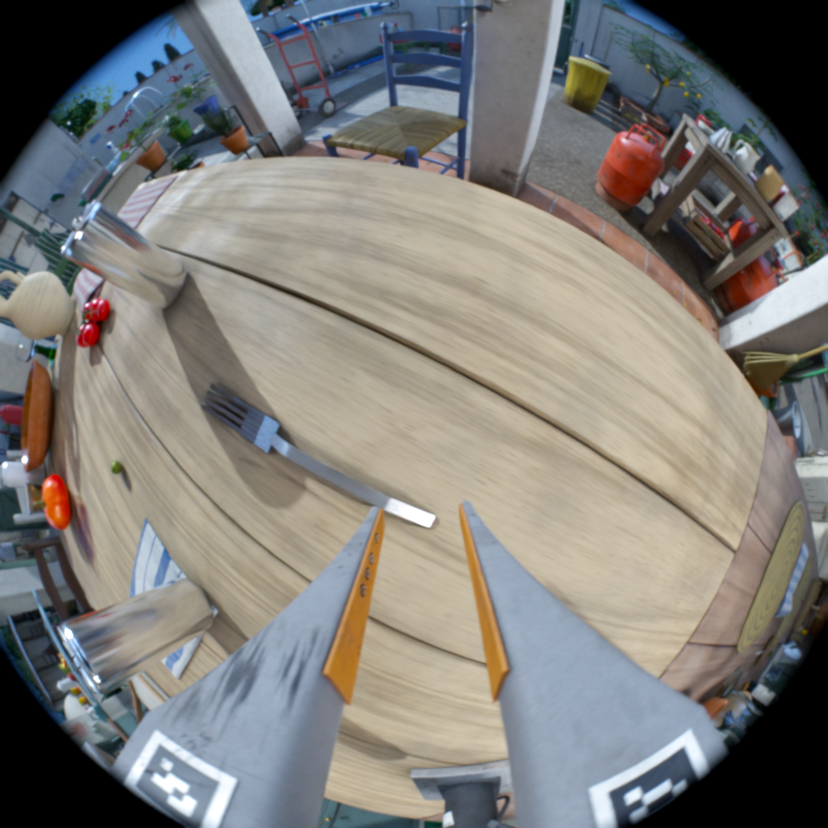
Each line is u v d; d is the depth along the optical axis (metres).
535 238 0.185
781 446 0.120
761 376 0.551
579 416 0.166
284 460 0.183
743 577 0.110
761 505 0.120
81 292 0.255
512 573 0.060
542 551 0.158
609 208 0.961
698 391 0.154
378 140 0.597
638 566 0.145
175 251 0.238
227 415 0.189
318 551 0.173
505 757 0.120
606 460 0.162
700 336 0.159
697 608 0.122
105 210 0.084
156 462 0.198
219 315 0.206
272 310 0.199
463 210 0.194
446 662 0.153
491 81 0.425
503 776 0.099
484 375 0.176
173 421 0.199
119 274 0.134
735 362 0.738
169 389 0.204
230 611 0.173
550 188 1.003
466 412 0.175
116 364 0.225
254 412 0.187
